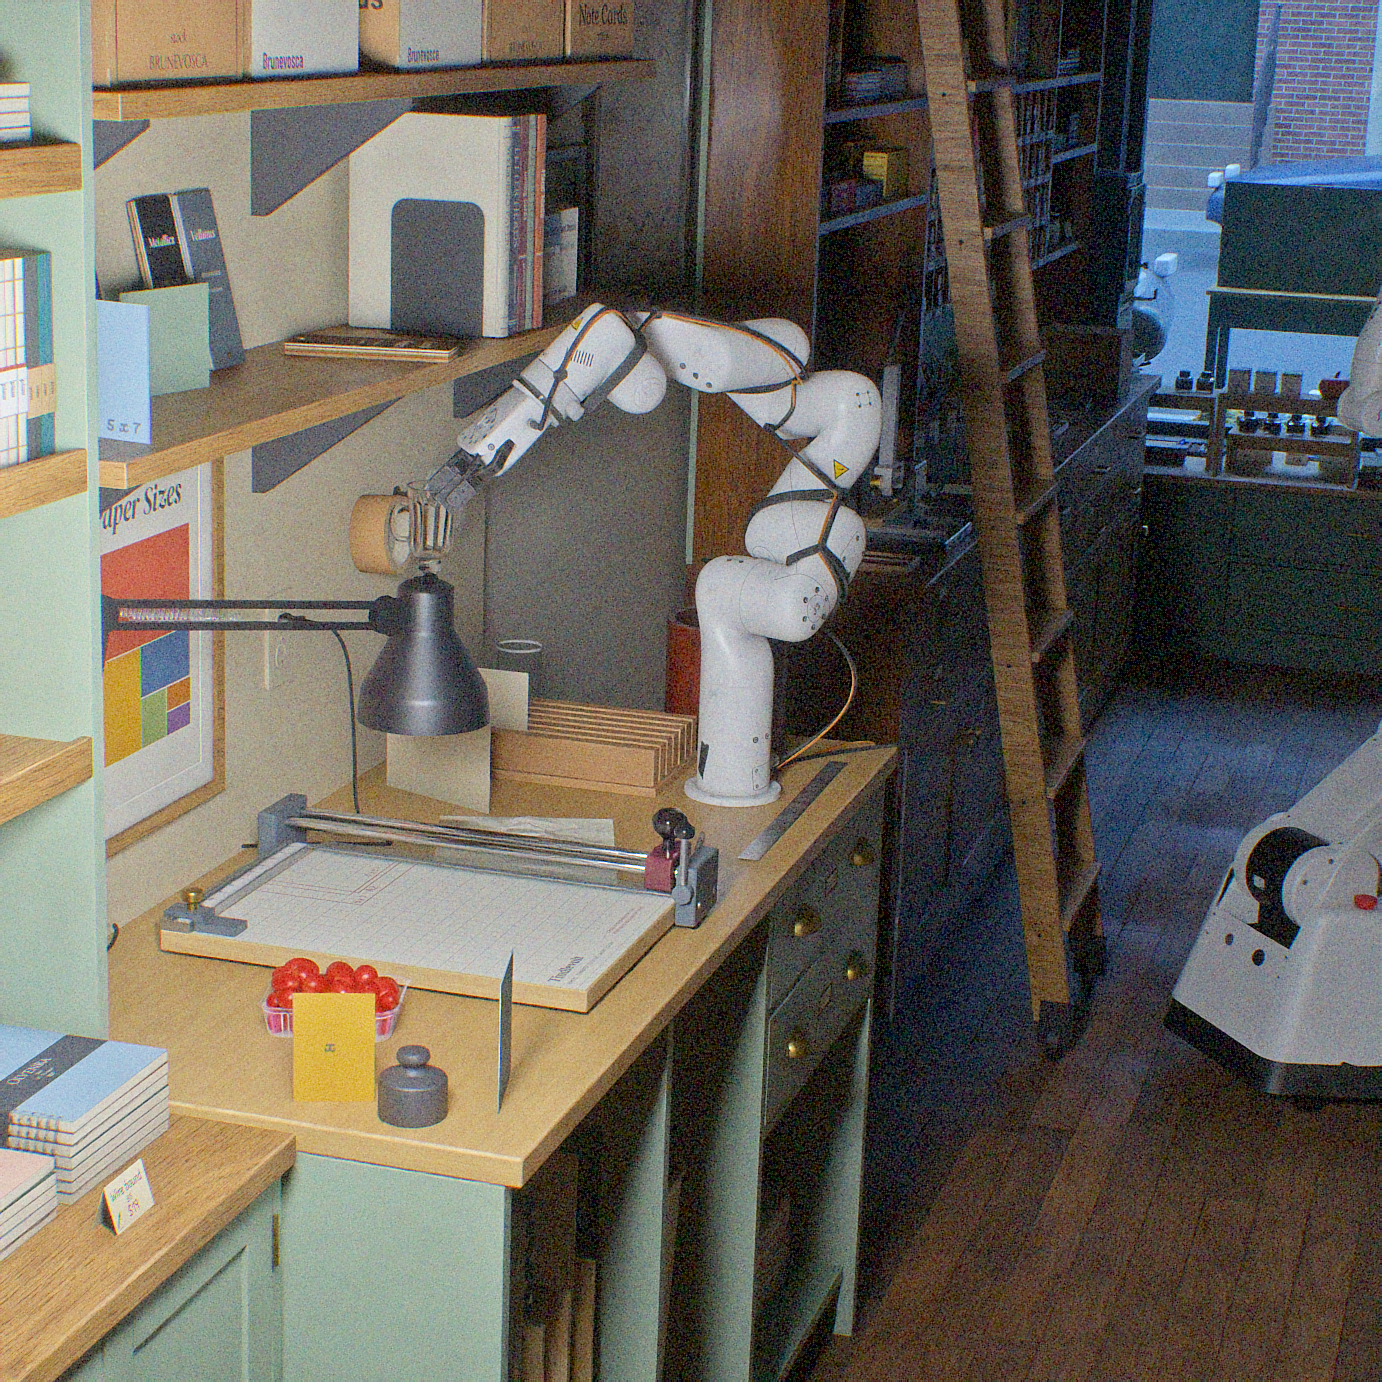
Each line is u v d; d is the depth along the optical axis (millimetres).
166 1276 2305
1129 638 7858
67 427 2417
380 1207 2550
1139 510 7769
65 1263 2266
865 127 5634
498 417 3328
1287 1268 4359
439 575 3838
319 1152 2556
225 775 3258
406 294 3368
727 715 3553
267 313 3233
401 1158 2532
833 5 4944
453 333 3362
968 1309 4186
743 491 4955
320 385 2937
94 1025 2550
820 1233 4063
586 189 4326
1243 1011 4979
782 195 4811
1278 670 8191
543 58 3389
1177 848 6464
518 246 3376
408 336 3343
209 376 2971
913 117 5600
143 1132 2483
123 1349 2277
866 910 3860
